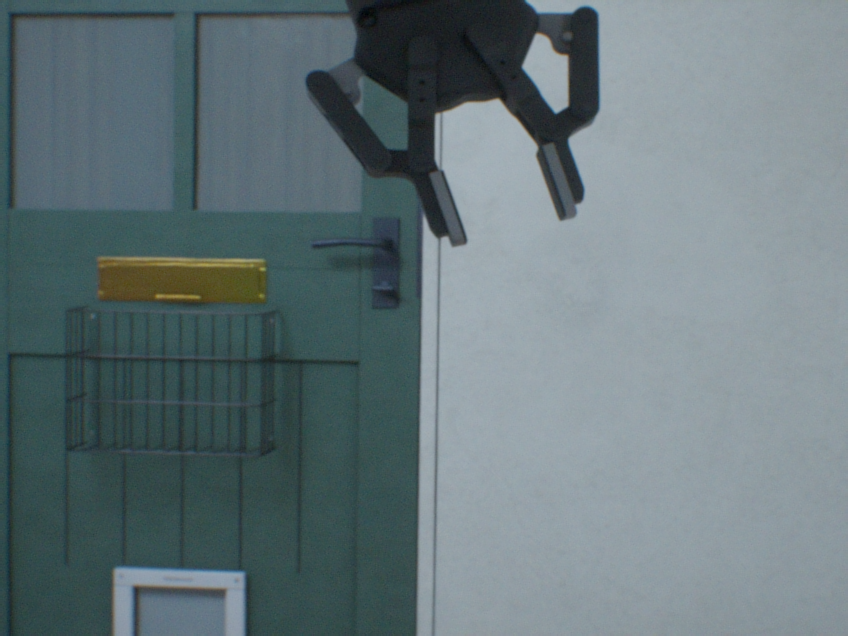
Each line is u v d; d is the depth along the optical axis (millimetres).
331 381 3667
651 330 2362
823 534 2349
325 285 3646
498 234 2378
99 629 3751
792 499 2352
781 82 2326
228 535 3709
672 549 2373
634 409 2369
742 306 2346
